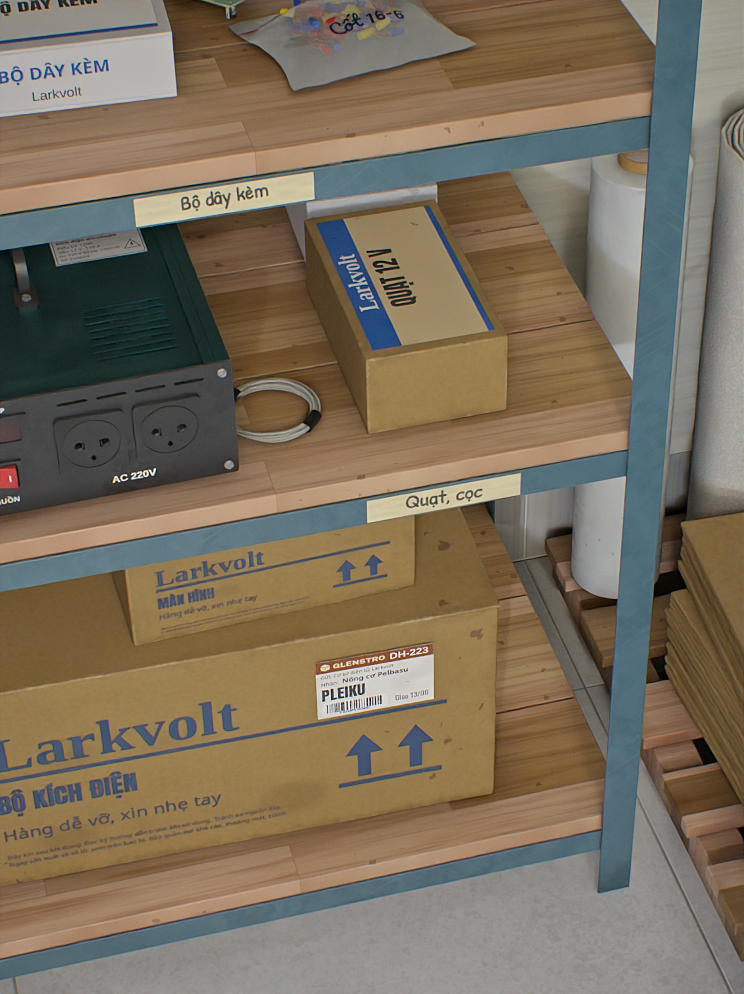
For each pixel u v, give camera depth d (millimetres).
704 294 2207
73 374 1575
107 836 1897
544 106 1484
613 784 1927
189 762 1863
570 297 1819
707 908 2002
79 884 1907
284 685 1833
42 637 1813
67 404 1562
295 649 1812
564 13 1585
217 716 1837
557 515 2340
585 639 2264
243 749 1868
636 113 1504
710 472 2146
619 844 1981
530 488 1690
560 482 1694
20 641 1810
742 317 2011
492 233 1894
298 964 1962
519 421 1693
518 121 1484
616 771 1917
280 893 1910
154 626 1793
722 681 2004
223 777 1884
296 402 1717
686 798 2031
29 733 1801
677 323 2036
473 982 1943
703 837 2014
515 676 2092
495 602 1835
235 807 1911
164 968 1961
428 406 1682
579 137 1502
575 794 1976
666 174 1536
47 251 1697
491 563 2216
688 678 2093
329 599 1832
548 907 2006
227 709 1834
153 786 1871
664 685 2143
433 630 1834
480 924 1993
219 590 1789
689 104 1505
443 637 1842
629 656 1831
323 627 1816
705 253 2175
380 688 1857
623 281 1981
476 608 1830
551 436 1678
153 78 1491
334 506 1650
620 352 2031
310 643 1811
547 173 2068
